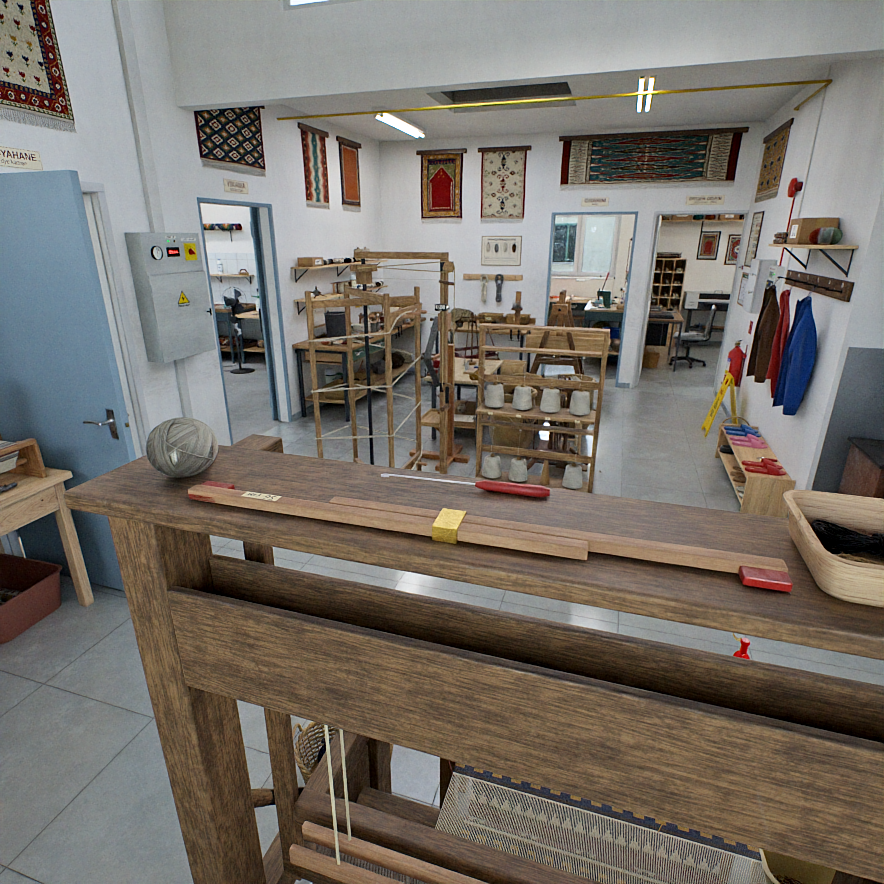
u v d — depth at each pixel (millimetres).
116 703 2328
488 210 6999
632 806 562
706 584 442
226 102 3856
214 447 630
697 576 453
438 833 893
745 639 1451
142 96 3646
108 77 3444
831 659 2576
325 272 6210
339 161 6238
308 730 2202
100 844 1788
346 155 6350
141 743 2145
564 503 577
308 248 5824
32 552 3229
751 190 6098
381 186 7314
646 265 6664
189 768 786
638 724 526
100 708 2303
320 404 6407
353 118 5754
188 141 4112
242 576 731
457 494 597
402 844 879
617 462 4828
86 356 2552
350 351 3923
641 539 482
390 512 528
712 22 2912
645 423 5841
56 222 2350
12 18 2880
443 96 5191
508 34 3210
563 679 538
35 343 2639
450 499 585
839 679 537
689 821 546
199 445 610
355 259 6493
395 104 5145
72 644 2665
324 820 919
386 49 3433
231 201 4623
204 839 838
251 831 920
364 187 6888
